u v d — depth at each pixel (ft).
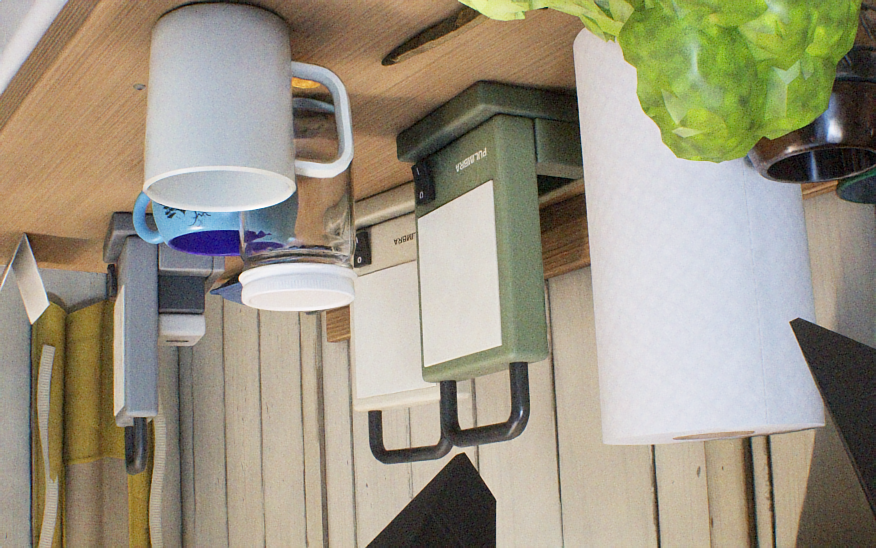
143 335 3.133
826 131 1.670
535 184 2.355
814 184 2.550
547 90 2.424
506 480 3.516
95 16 1.940
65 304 5.532
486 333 2.326
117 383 3.290
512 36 2.135
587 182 2.100
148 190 1.945
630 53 1.252
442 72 2.300
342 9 1.983
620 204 1.982
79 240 3.476
